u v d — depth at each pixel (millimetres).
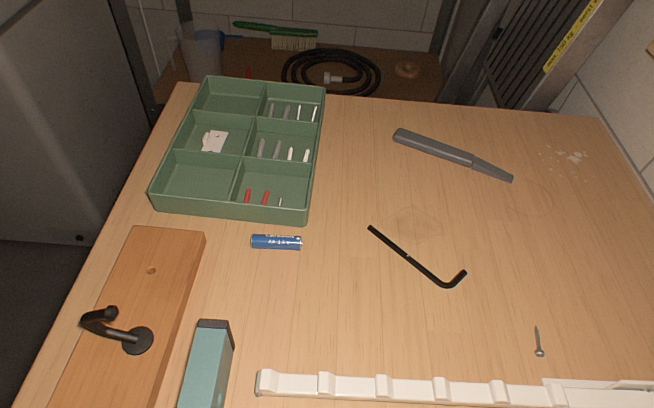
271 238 389
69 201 1205
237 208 401
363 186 462
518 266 404
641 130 506
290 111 538
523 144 528
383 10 1312
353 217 431
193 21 1377
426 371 331
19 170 1109
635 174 510
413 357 338
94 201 1245
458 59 898
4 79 882
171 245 373
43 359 319
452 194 462
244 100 548
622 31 553
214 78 536
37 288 1332
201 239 381
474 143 523
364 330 351
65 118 1071
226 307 357
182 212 415
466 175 484
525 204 459
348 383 308
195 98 500
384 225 427
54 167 1092
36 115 969
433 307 369
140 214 417
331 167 479
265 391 300
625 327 368
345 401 313
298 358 332
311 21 1354
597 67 598
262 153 473
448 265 399
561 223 444
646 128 498
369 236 416
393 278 386
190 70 1238
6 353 1195
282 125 497
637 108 515
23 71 909
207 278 374
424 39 1379
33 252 1419
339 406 310
